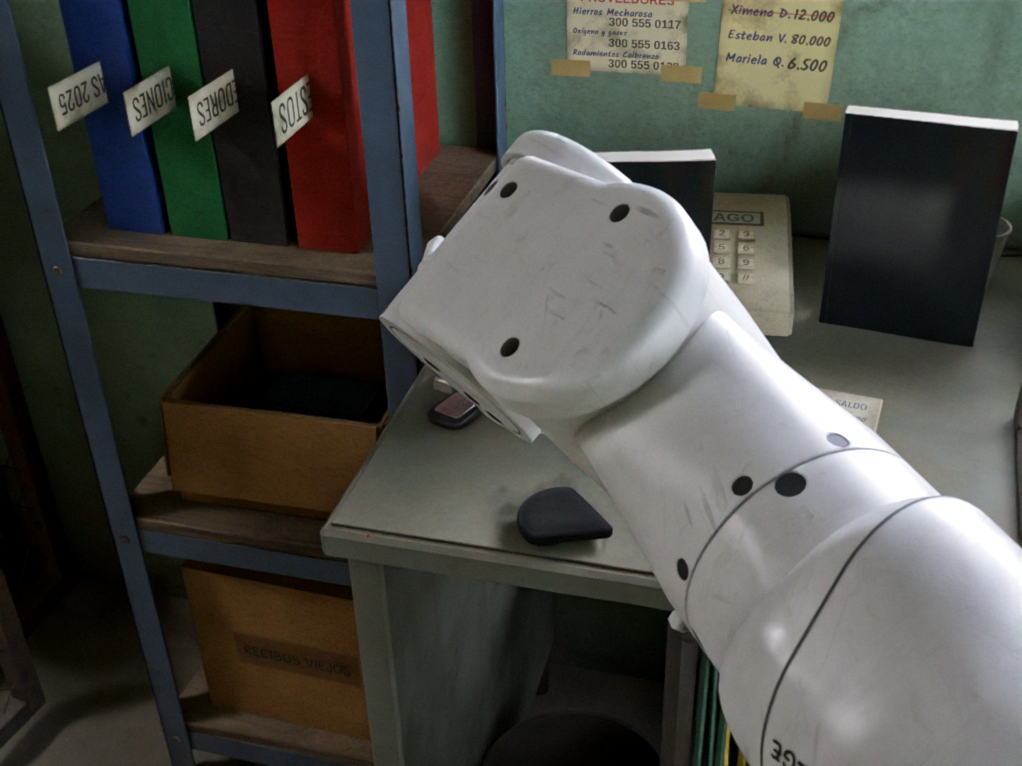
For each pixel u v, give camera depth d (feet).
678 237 1.138
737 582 0.974
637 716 5.591
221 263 3.759
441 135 4.558
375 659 3.255
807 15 3.975
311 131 3.560
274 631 4.782
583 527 2.829
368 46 3.234
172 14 3.478
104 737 5.562
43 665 5.969
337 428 4.172
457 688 3.983
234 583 4.696
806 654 0.881
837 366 3.534
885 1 3.892
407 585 3.298
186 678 5.870
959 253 3.473
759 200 4.084
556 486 3.067
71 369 4.150
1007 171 3.308
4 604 5.237
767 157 4.269
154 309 5.377
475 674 4.212
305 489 4.310
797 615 0.899
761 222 3.966
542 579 2.842
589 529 2.826
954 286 3.529
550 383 1.126
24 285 5.505
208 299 3.844
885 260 3.576
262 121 3.584
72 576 6.455
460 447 3.226
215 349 4.676
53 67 4.850
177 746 5.157
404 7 3.257
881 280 3.613
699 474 1.043
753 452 1.024
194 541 4.461
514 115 4.438
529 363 1.154
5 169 5.184
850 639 0.864
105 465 4.357
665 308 1.103
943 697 0.796
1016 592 0.840
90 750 5.497
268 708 5.052
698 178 3.139
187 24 3.482
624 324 1.110
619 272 1.153
